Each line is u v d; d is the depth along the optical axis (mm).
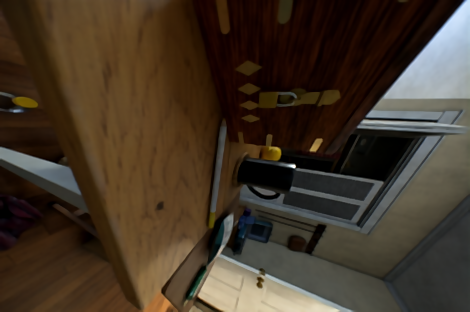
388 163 2034
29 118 450
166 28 70
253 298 1264
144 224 90
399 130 1078
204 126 124
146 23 61
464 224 1306
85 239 684
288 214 2103
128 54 58
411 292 1569
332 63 84
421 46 67
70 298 690
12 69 402
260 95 109
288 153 2325
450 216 1391
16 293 521
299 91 103
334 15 68
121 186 70
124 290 108
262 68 98
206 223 189
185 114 98
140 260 95
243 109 135
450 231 1389
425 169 1350
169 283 291
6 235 423
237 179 262
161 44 70
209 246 475
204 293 1515
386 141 1958
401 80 2662
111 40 52
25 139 453
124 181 70
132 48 59
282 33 79
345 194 1742
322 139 136
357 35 71
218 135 151
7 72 397
